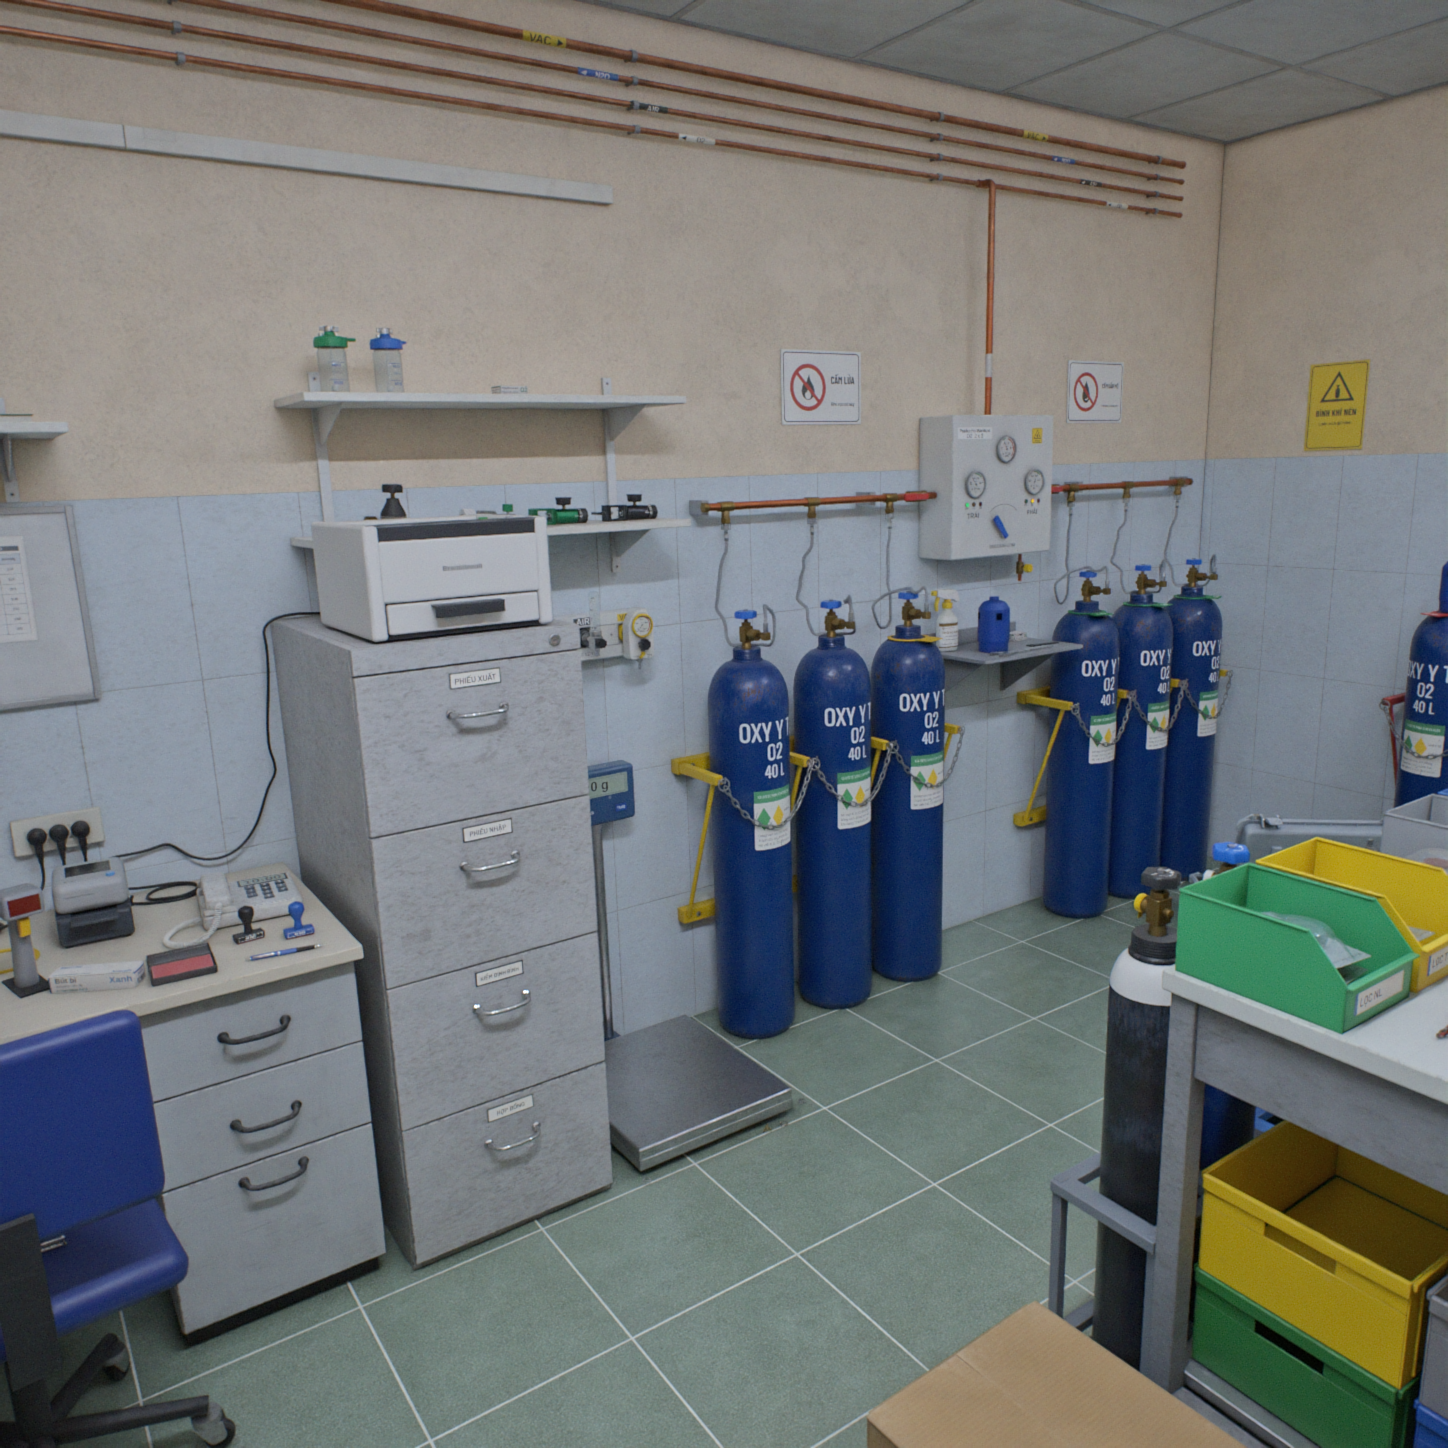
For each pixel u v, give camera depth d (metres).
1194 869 4.400
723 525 3.126
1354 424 3.951
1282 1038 1.513
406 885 2.209
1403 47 3.234
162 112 2.294
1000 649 3.625
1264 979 1.513
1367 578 3.997
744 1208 2.551
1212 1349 1.762
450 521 2.160
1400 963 1.482
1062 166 3.737
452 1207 2.388
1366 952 1.564
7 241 2.187
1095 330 3.960
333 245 2.518
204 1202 2.121
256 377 2.475
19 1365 1.560
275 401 2.487
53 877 2.242
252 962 2.118
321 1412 2.027
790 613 3.411
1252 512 4.310
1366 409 3.915
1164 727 4.123
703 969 3.453
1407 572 3.884
